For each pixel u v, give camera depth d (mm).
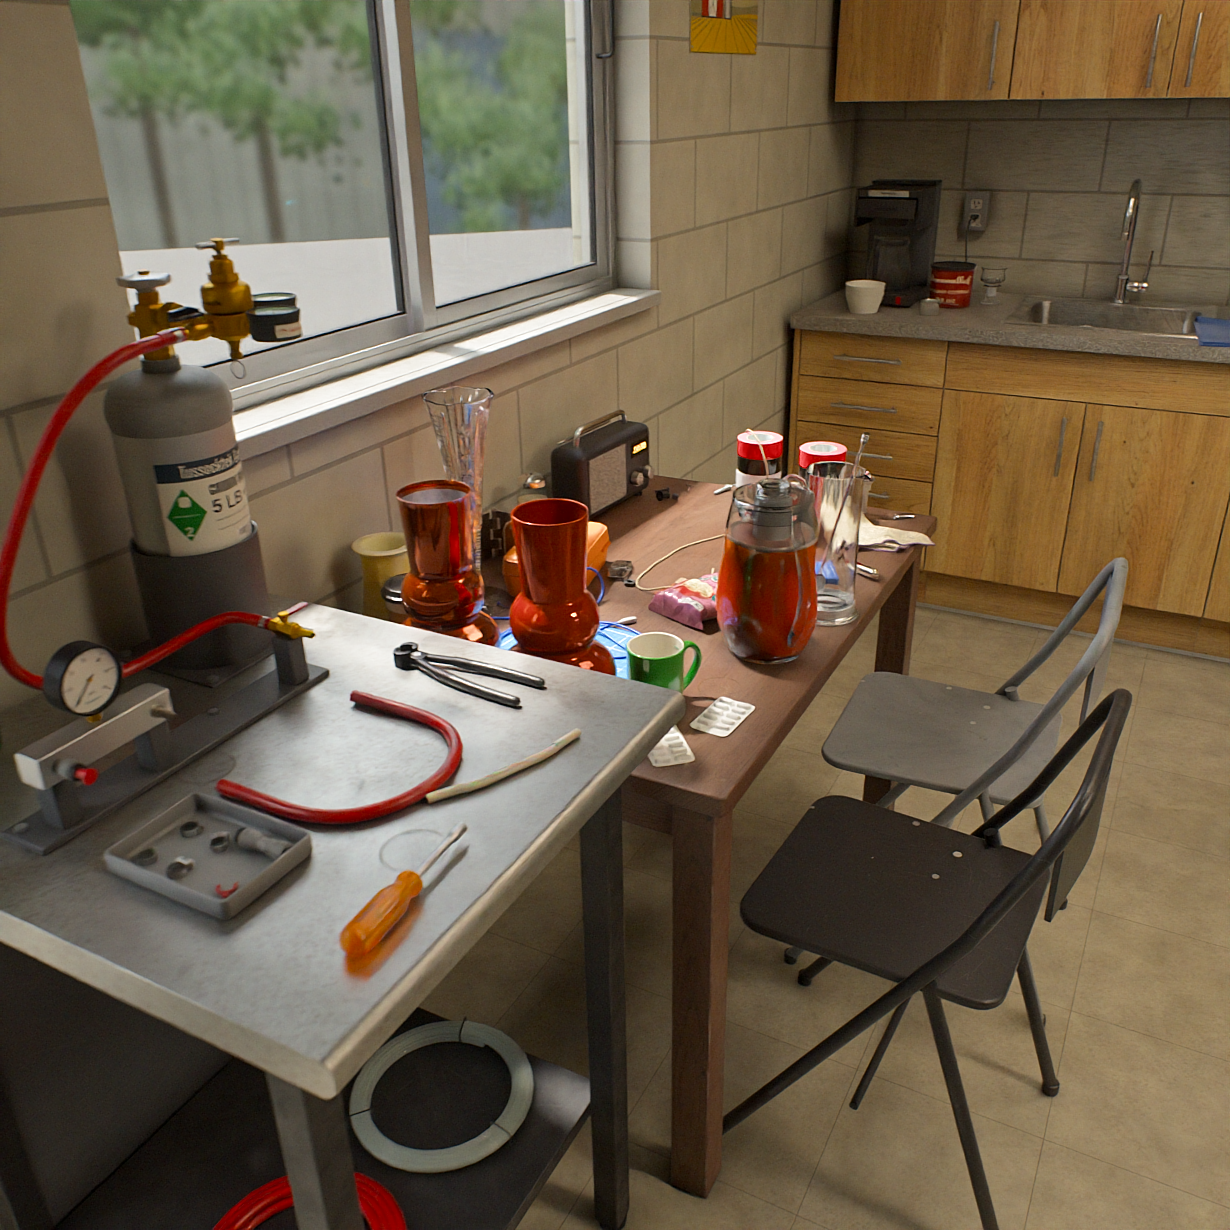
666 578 1942
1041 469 3169
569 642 1407
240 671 1332
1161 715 2936
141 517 1267
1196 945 2156
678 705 1262
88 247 1268
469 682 1276
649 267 2507
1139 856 2406
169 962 890
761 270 3105
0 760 1166
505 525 1948
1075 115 3297
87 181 1252
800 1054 1931
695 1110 1612
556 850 1049
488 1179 1439
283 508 1622
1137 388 2970
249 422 1560
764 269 3124
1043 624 3409
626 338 2468
